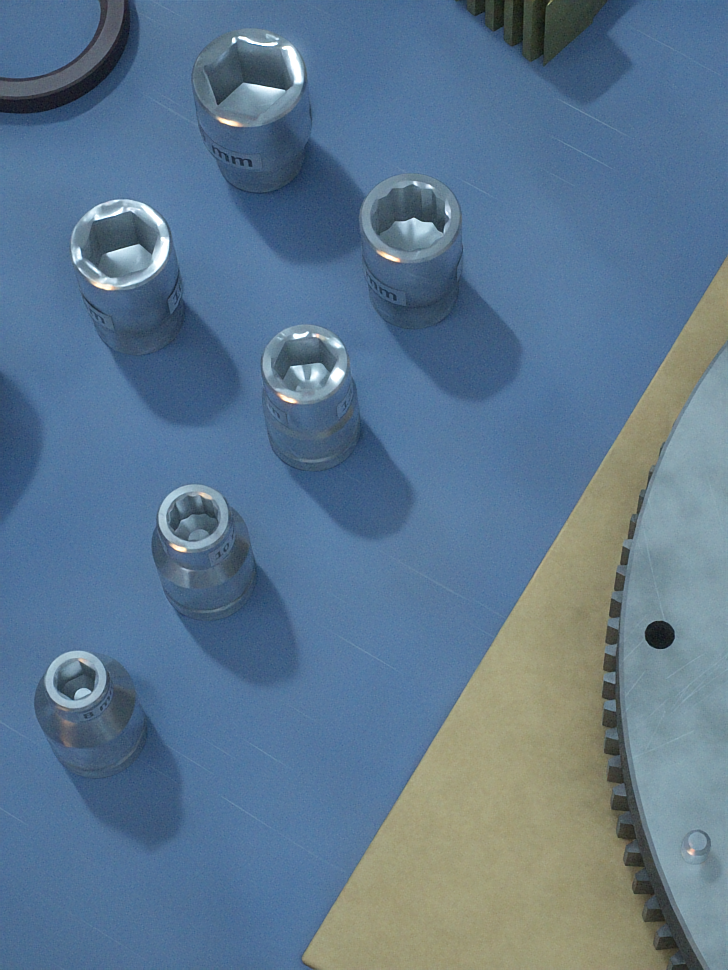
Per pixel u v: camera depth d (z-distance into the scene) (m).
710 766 0.558
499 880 0.580
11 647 0.606
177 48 0.674
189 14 0.678
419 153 0.661
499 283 0.646
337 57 0.673
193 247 0.650
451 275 0.622
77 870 0.585
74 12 0.679
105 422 0.630
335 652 0.606
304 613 0.610
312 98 0.668
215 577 0.588
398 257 0.606
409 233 0.630
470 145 0.662
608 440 0.628
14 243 0.650
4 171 0.659
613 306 0.643
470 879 0.580
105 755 0.579
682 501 0.583
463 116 0.666
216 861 0.585
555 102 0.668
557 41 0.668
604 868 0.581
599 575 0.610
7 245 0.650
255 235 0.651
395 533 0.618
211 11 0.679
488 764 0.591
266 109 0.623
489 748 0.593
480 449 0.627
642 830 0.555
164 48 0.674
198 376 0.635
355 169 0.659
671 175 0.659
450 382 0.635
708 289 0.641
